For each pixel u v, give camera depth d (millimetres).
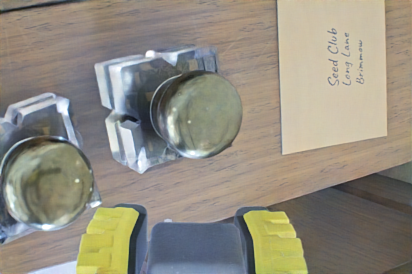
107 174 467
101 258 219
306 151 547
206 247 159
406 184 890
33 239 448
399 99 589
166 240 162
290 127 534
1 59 419
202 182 505
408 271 635
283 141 532
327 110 550
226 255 156
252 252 232
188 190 500
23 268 448
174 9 472
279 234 243
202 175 504
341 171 568
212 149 399
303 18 524
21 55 425
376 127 578
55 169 353
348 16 546
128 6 455
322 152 555
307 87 536
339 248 734
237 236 166
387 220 796
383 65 572
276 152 533
